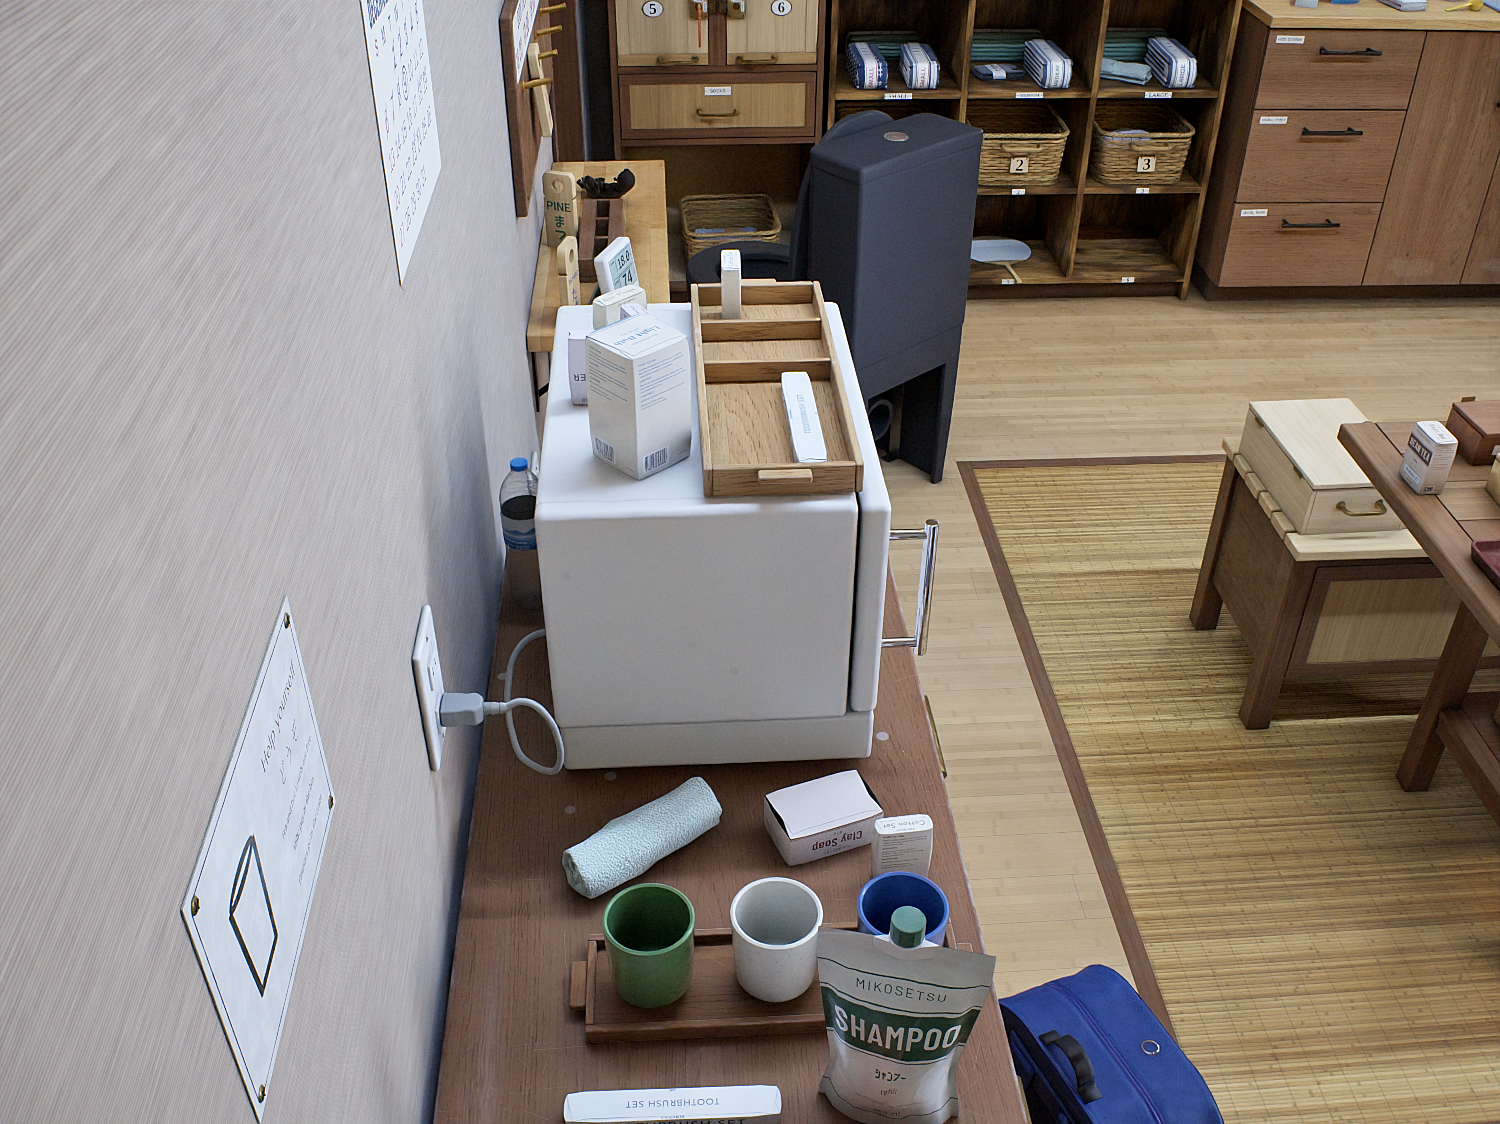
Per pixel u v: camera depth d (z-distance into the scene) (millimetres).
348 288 893
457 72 1405
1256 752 2564
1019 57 3974
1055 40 4051
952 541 3111
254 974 643
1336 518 2363
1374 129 3779
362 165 944
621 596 1186
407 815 1030
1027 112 4087
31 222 440
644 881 1213
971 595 2950
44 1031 429
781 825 1266
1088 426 3528
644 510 1143
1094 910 2261
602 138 4157
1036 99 4150
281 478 725
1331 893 2290
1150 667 2762
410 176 1118
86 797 469
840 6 3958
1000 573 3013
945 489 3284
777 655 1235
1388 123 3771
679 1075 1057
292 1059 703
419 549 1119
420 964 1057
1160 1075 1512
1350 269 4024
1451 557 1807
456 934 1168
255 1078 637
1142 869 2333
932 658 2780
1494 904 2268
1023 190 3907
